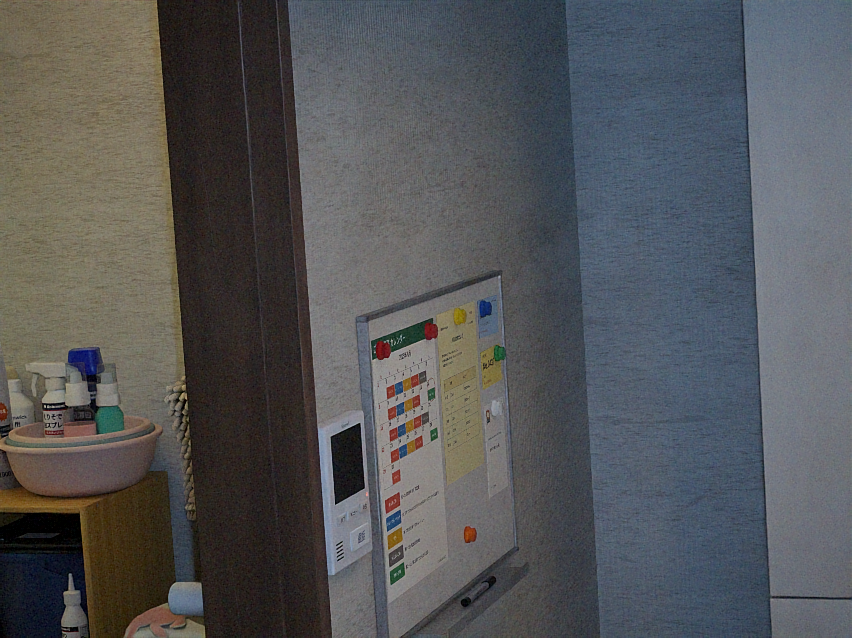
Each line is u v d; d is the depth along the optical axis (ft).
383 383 9.122
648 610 12.630
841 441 10.590
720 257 12.211
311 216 8.488
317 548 8.039
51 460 12.680
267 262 7.937
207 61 7.897
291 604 8.083
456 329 10.106
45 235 13.712
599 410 12.578
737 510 12.366
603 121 12.346
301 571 8.051
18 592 13.017
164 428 13.592
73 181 13.592
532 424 11.456
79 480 12.723
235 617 8.153
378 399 9.058
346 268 8.846
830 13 10.342
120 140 13.439
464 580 10.136
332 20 8.761
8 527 13.488
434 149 9.983
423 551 9.568
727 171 12.134
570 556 12.139
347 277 8.854
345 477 8.554
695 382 12.355
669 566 12.551
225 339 8.017
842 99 10.375
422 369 9.617
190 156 7.970
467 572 10.183
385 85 9.357
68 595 12.808
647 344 12.426
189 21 7.901
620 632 12.708
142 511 13.253
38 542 12.949
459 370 10.134
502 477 10.763
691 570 12.508
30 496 12.991
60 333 13.765
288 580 8.075
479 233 10.627
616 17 12.242
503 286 11.002
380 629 9.074
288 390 7.974
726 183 12.145
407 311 9.448
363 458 8.762
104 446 12.663
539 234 11.681
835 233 10.469
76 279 13.674
